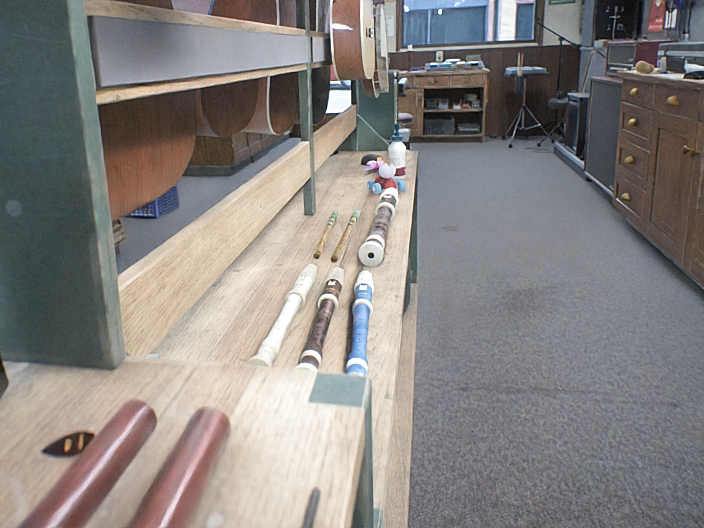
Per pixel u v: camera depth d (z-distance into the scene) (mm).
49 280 396
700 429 1563
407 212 1384
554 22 6230
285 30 1105
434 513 1305
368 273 949
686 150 2347
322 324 780
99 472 278
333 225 1300
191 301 676
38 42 358
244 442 324
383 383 683
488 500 1337
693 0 3480
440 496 1354
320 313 811
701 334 2049
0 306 410
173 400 367
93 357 403
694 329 2084
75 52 355
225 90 1069
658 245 2879
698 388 1739
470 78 6029
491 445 1519
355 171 1876
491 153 5568
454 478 1408
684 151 2351
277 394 368
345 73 1493
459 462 1462
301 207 1461
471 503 1330
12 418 354
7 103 372
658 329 2092
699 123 2287
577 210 3592
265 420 343
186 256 660
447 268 2723
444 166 5047
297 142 6681
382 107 3704
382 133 3742
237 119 1157
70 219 382
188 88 662
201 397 368
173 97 777
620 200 3241
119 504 283
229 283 993
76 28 355
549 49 6299
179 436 331
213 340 799
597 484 1376
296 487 290
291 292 876
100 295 391
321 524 266
